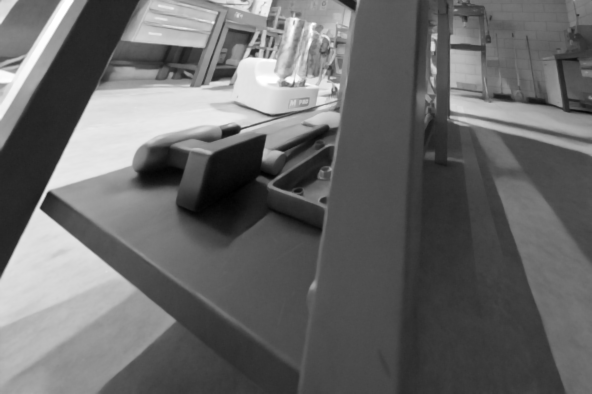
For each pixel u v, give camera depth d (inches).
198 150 12.85
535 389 11.61
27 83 12.54
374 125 5.75
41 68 12.61
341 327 4.59
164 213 11.51
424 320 14.25
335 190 5.51
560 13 163.72
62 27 13.55
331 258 5.05
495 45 170.35
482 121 75.33
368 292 4.64
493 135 59.37
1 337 11.49
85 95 13.65
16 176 11.48
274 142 22.01
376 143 5.58
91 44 13.88
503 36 170.72
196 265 8.98
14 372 10.37
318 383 4.41
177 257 9.23
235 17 104.71
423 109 7.08
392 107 5.76
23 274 14.51
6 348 11.12
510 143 53.83
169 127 41.78
